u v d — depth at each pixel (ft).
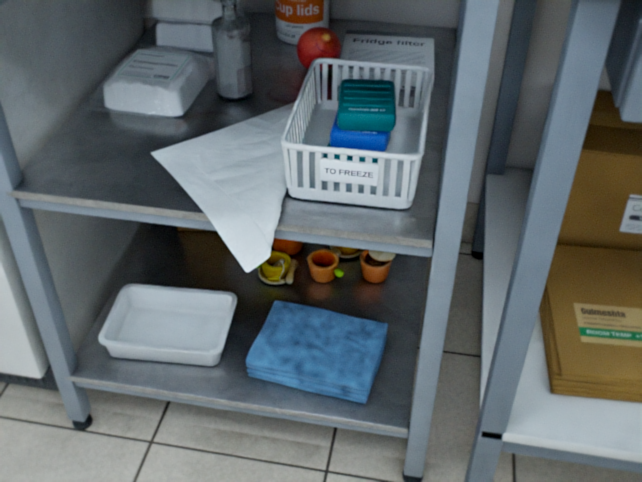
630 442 3.244
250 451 4.060
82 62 3.961
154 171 3.242
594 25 2.105
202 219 3.026
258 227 2.961
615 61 2.331
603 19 2.090
